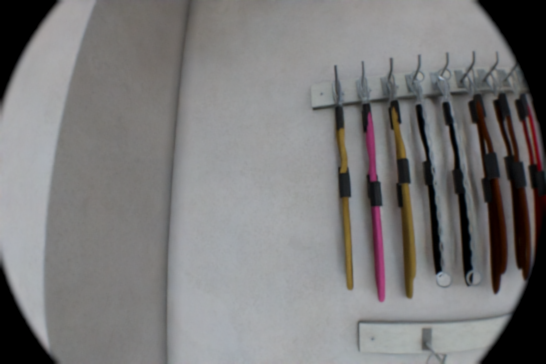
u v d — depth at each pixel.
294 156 0.575
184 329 0.578
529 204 0.409
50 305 0.328
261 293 0.541
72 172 0.392
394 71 0.541
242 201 0.593
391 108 0.462
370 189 0.446
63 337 0.336
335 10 0.614
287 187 0.567
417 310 0.445
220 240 0.592
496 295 0.403
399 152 0.447
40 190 0.356
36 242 0.339
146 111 0.579
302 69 0.610
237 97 0.651
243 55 0.671
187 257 0.610
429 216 0.470
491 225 0.398
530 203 0.409
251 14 0.692
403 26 0.552
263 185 0.585
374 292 0.475
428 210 0.472
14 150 0.414
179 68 0.717
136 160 0.542
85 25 0.410
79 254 0.393
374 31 0.572
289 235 0.546
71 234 0.382
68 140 0.386
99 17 0.438
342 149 0.475
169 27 0.670
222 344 0.545
